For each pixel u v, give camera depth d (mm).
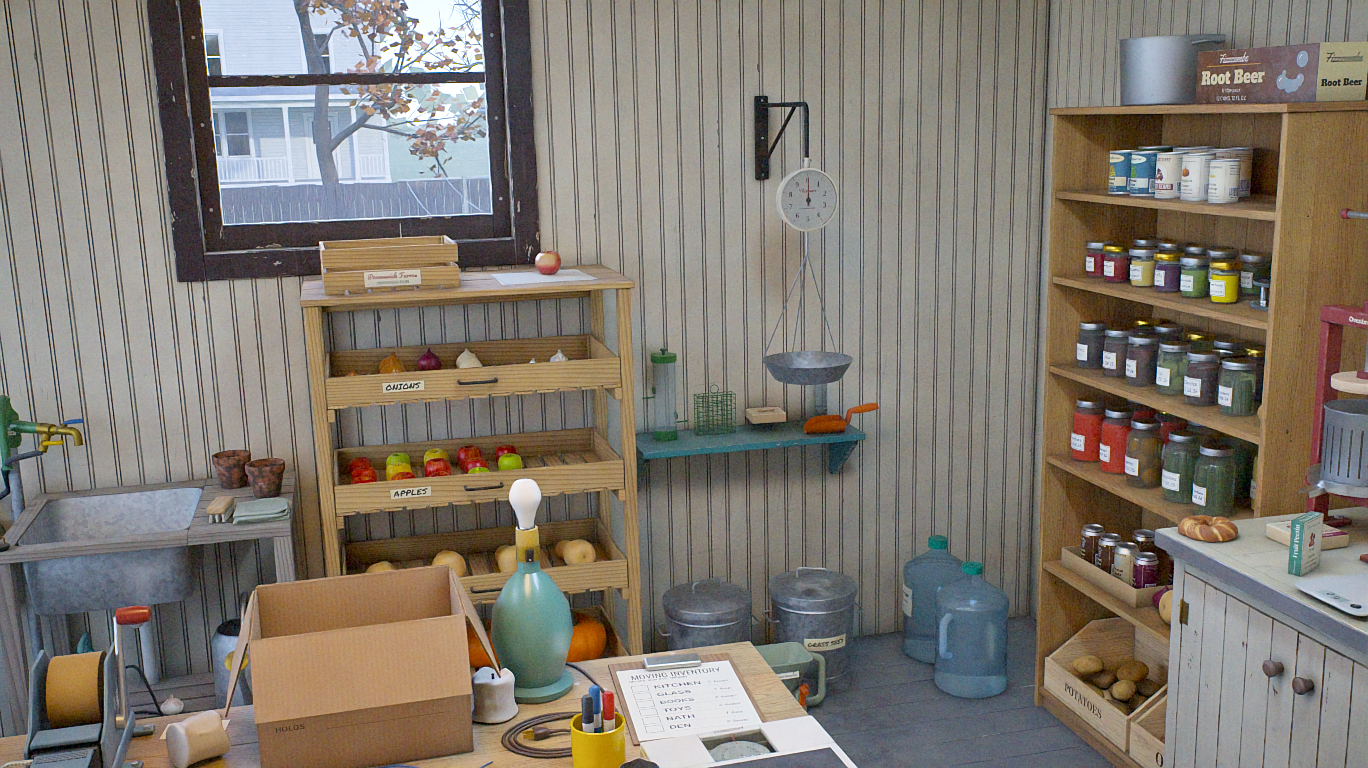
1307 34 3214
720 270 4230
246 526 3467
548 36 3953
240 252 3847
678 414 4292
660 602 4409
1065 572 3855
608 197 4094
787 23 4125
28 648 3934
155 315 3835
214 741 2056
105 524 3820
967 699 4112
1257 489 2977
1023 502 4677
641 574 4371
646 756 1958
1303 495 2996
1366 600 2401
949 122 4324
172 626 4025
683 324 4236
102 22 3651
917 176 4334
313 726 2002
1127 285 3537
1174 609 2897
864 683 4243
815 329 4352
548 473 3724
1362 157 2857
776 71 4146
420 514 4146
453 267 3623
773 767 1905
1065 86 4274
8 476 3737
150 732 2168
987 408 4568
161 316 3840
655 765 1782
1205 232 3608
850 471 4486
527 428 4176
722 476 4373
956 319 4471
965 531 4643
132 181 3749
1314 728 2496
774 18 4111
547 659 2233
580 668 2367
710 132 4133
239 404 3943
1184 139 3667
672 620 4051
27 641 3929
